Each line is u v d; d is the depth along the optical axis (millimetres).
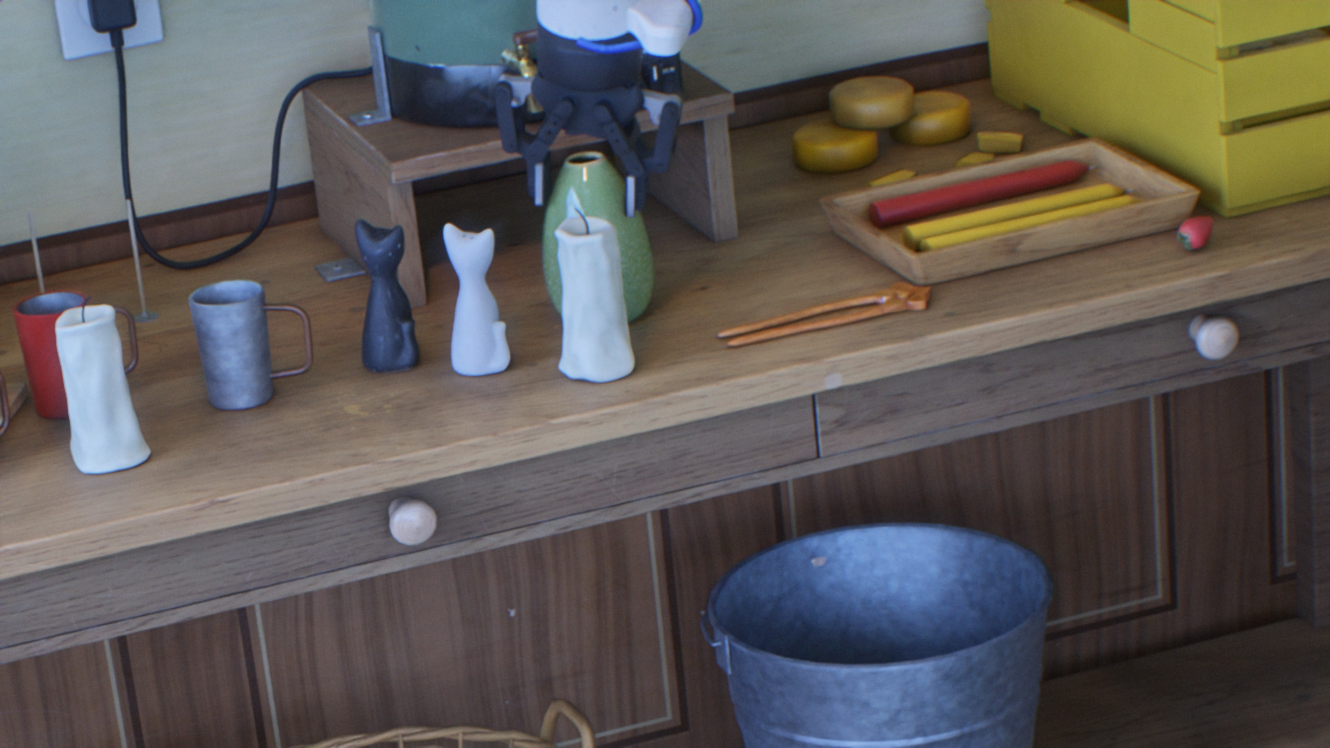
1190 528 3578
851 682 3039
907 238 2921
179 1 3111
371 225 3008
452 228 2799
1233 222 2917
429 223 3156
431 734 3234
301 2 3139
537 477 2798
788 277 2931
